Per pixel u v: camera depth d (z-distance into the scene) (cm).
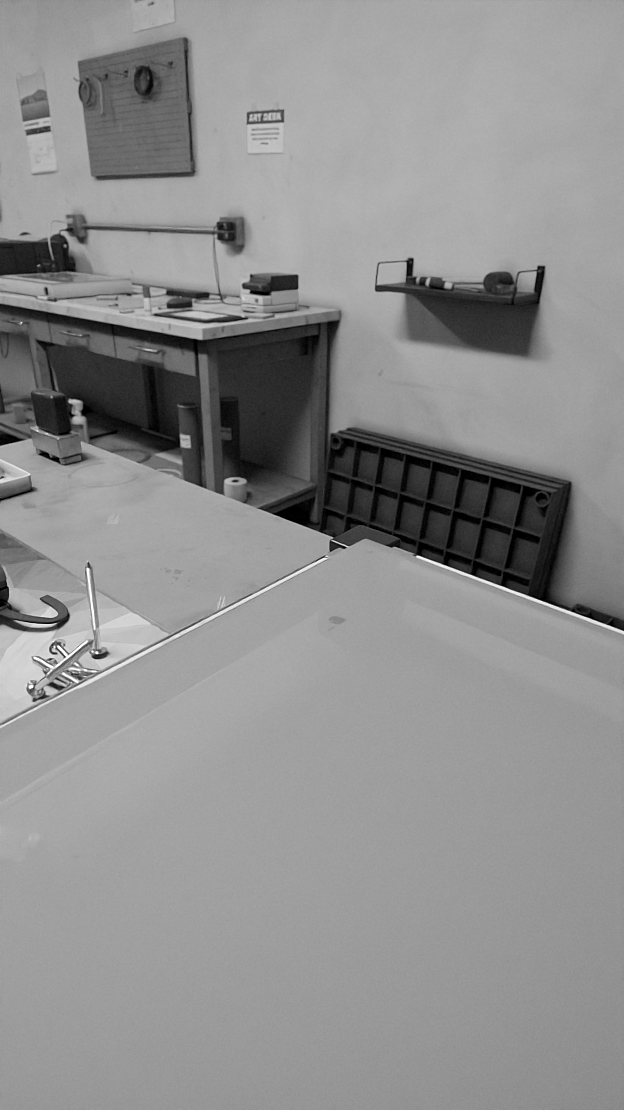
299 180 248.5
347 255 245.9
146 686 41.0
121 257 333.3
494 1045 24.1
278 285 238.2
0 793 33.4
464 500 234.1
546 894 29.4
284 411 294.7
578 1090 22.8
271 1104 22.3
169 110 275.9
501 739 38.1
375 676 42.9
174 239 303.7
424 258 226.2
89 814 32.7
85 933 27.4
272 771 35.5
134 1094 22.5
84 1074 22.9
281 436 301.3
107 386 381.2
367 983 26.0
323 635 46.6
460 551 238.2
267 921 28.2
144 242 318.0
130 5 273.7
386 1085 22.9
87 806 33.1
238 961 26.6
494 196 204.0
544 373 212.4
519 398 220.8
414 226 224.6
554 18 177.7
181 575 74.3
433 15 197.6
